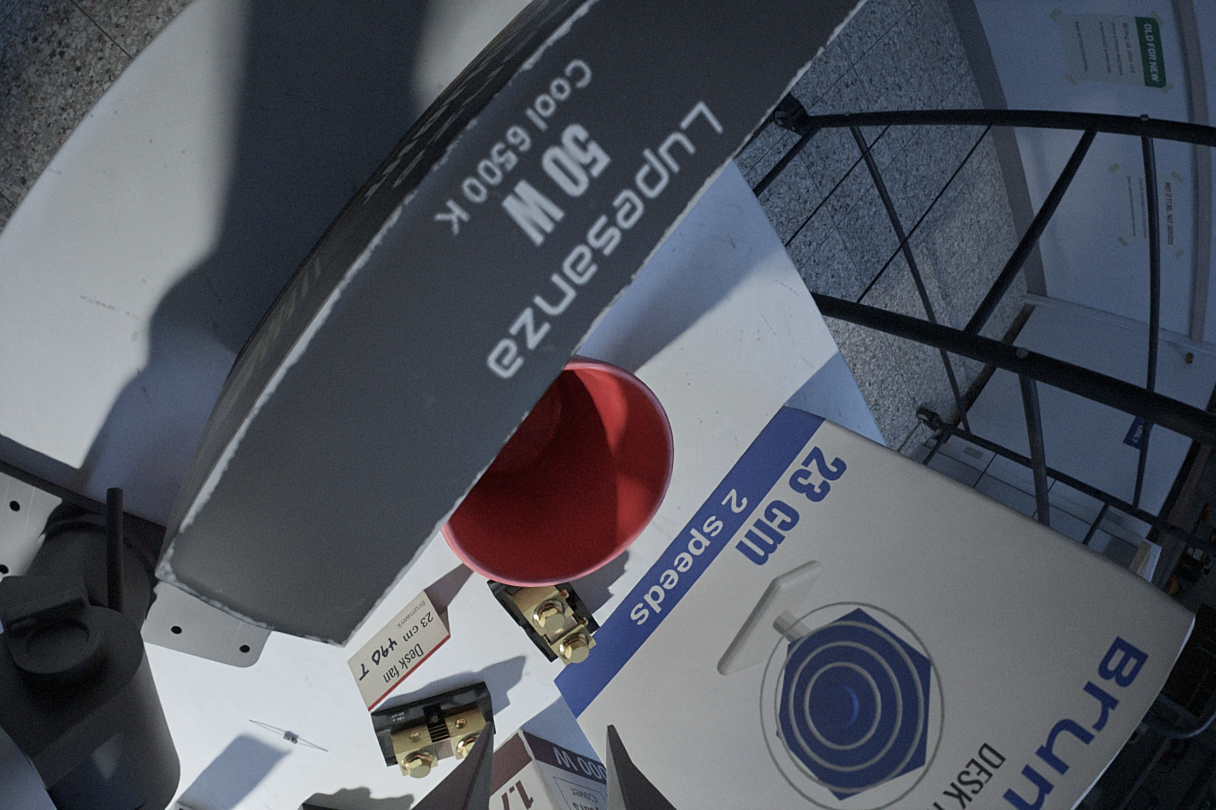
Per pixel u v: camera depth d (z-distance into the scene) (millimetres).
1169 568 2349
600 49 98
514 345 113
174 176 203
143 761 152
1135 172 1249
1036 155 1516
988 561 265
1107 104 1167
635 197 113
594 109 102
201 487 94
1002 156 1632
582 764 449
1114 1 912
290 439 99
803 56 118
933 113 867
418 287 101
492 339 111
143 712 154
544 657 403
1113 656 199
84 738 127
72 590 160
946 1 1314
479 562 235
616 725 358
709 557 388
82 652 142
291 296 156
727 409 398
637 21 99
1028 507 1570
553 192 105
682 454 393
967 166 1583
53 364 201
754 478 401
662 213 117
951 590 270
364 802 375
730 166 330
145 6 609
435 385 109
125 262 205
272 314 183
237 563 101
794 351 410
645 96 106
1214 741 2041
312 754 339
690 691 338
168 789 165
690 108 111
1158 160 1152
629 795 175
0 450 196
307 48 210
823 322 414
